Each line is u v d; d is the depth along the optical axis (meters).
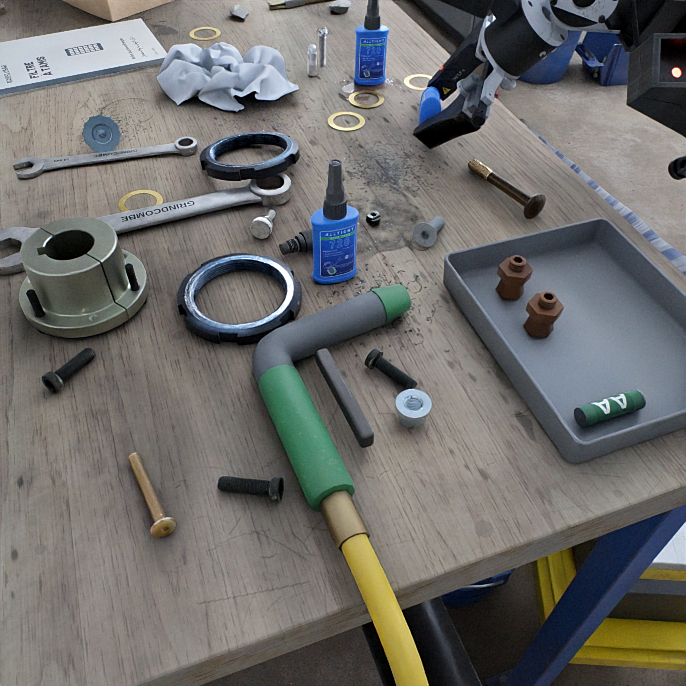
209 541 0.401
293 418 0.427
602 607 0.735
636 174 2.155
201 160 0.652
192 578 0.385
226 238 0.598
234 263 0.561
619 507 0.421
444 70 0.707
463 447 0.449
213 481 0.429
